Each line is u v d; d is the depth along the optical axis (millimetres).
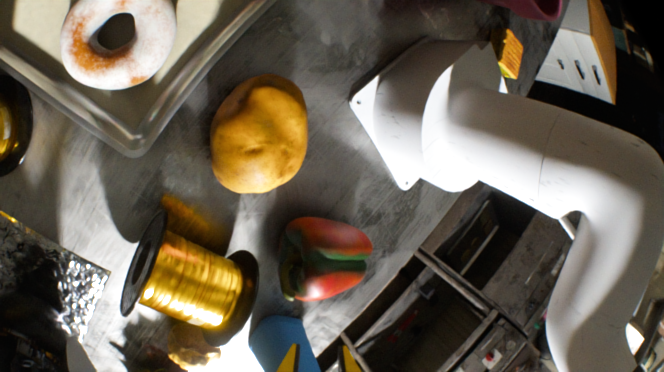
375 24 242
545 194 151
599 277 112
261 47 222
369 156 305
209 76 219
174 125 226
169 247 208
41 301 213
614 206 97
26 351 156
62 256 231
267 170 198
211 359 291
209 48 202
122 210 239
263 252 310
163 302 205
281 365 125
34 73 151
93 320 270
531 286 1143
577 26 671
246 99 179
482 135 188
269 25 215
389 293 1919
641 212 78
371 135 288
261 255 311
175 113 222
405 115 235
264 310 346
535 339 1238
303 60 238
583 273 126
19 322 166
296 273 277
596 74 821
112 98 193
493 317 1224
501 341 1137
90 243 238
